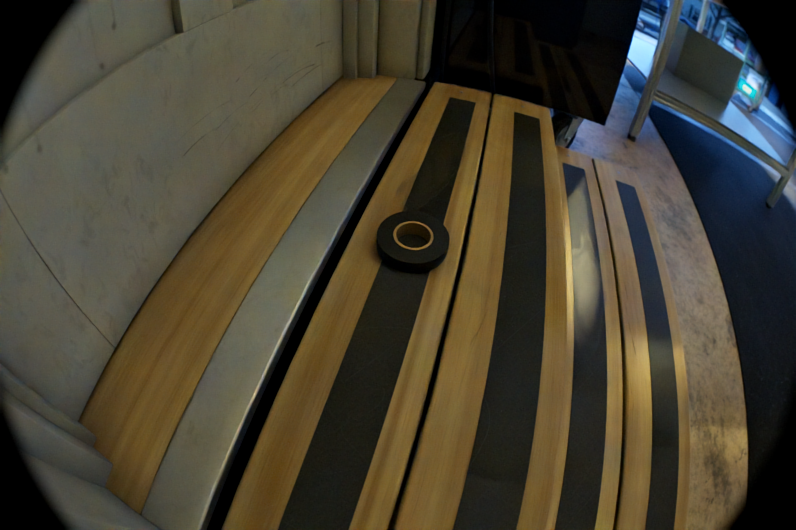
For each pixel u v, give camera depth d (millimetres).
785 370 508
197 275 385
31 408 168
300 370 344
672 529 289
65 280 231
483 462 294
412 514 264
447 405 330
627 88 1505
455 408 328
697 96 1020
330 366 349
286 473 280
